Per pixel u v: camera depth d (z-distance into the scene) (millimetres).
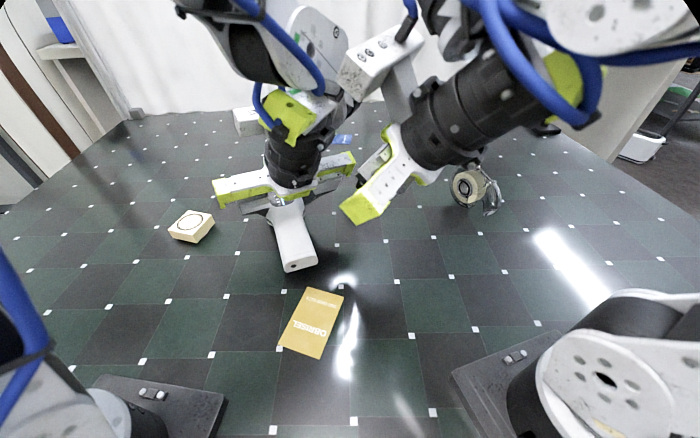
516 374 276
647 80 1091
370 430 258
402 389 282
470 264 397
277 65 195
